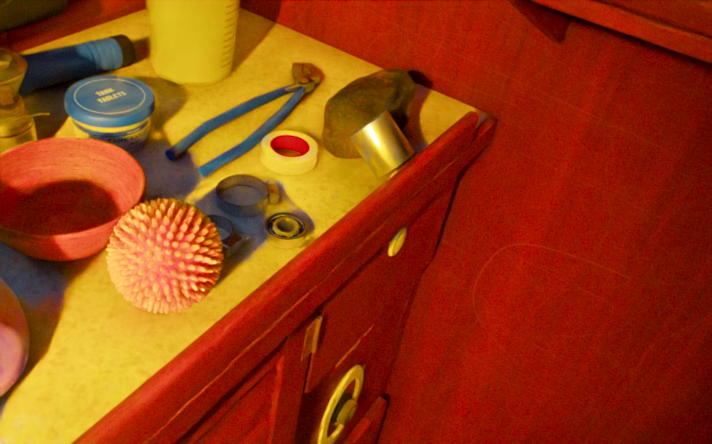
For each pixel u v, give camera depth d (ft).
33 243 1.503
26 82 2.148
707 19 1.339
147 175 1.991
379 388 3.450
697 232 2.273
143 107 2.008
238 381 1.585
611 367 2.722
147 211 1.515
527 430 3.154
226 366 1.499
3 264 1.655
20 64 1.836
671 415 2.661
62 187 1.804
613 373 2.730
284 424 2.218
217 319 1.602
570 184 2.462
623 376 2.708
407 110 2.262
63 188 1.804
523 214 2.634
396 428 3.727
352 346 2.671
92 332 1.529
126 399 1.276
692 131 2.137
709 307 2.369
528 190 2.573
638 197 2.336
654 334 2.542
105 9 2.666
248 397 1.882
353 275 2.109
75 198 1.805
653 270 2.427
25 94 2.175
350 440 3.291
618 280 2.526
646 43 2.097
